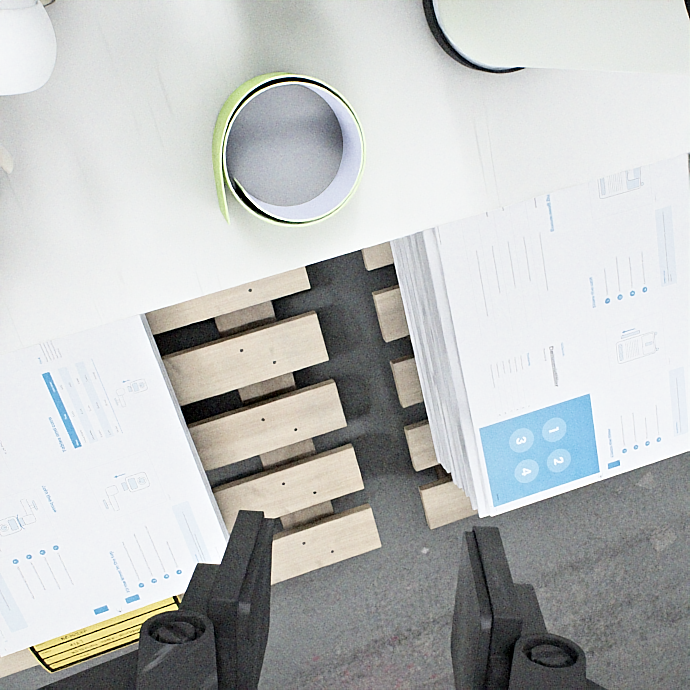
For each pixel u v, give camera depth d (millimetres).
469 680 170
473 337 1105
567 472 1216
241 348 1237
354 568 1583
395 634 1659
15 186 418
